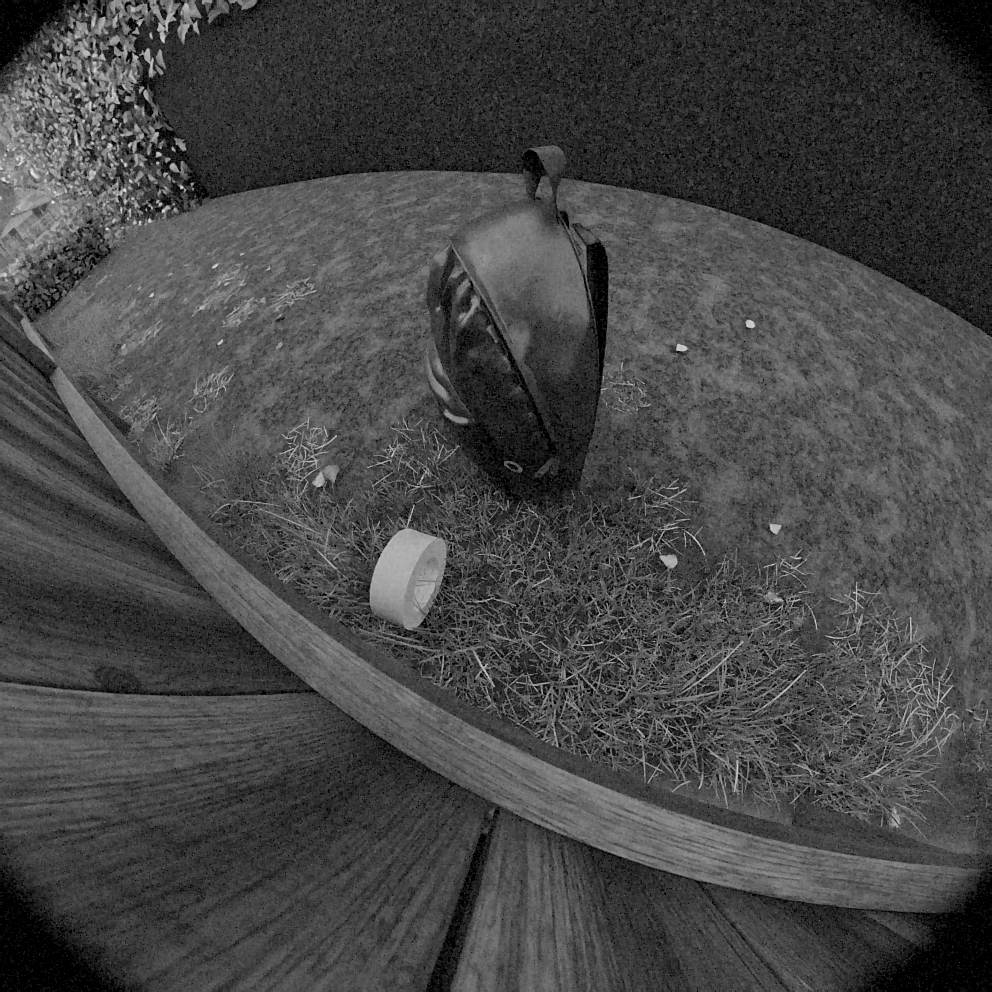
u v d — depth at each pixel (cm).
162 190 199.3
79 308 159.5
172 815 6.0
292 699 18.9
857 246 88.3
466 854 11.9
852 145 64.4
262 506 63.2
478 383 36.6
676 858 15.1
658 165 106.9
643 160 107.8
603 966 6.6
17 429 19.5
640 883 13.1
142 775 6.5
